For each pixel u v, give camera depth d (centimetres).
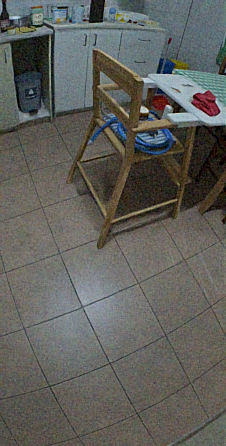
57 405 87.1
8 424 76.4
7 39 103.4
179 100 89.3
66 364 99.4
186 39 196.6
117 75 69.3
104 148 176.5
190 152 102.2
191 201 159.2
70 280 122.5
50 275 122.4
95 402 90.2
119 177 100.3
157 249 137.2
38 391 89.8
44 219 139.3
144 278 127.2
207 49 180.6
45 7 127.0
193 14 163.9
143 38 146.1
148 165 172.1
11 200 143.7
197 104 90.5
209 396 93.2
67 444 75.1
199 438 64.5
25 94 161.8
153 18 169.2
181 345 109.1
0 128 165.1
